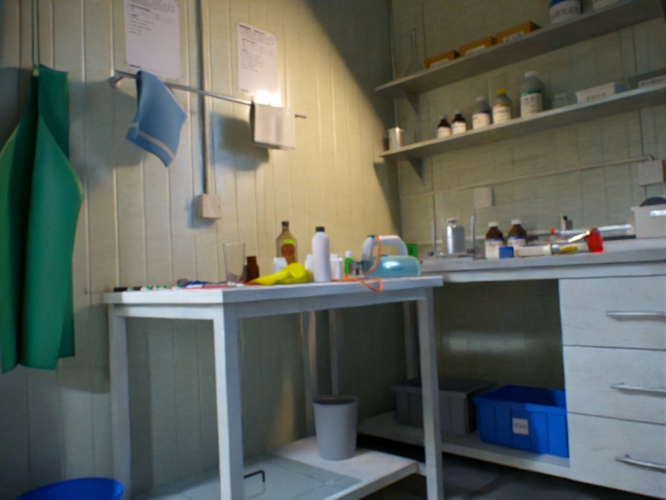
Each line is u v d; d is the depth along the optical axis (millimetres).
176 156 1960
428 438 1848
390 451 2508
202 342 1986
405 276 1783
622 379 1558
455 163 2645
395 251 2831
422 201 2781
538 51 2302
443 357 2694
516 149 2424
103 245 1751
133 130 1702
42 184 1537
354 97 2680
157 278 1877
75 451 1647
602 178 2168
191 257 1977
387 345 2736
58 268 1523
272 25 2328
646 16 2009
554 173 2290
